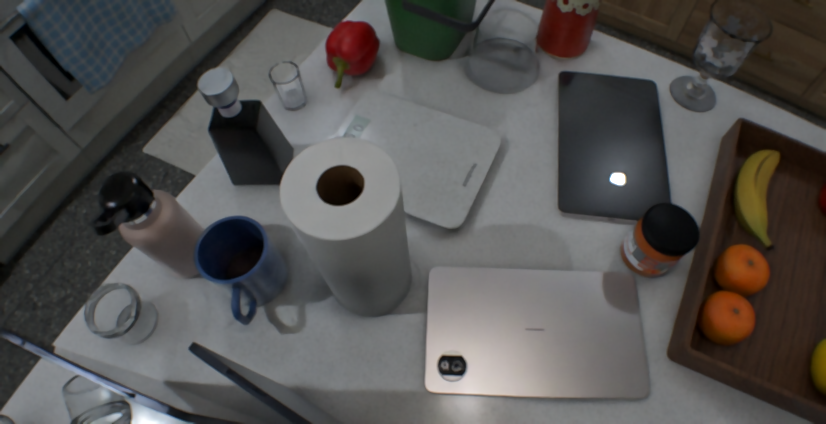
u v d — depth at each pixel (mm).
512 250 601
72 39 1314
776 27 1609
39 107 1446
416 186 627
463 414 515
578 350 534
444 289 572
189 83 1973
